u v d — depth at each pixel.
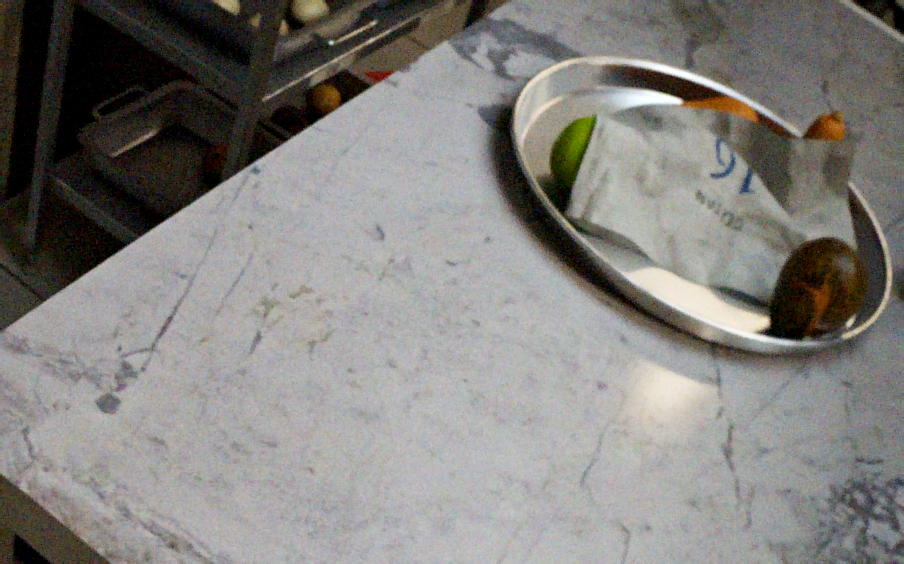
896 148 1.306
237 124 1.695
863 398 1.016
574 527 0.869
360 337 0.946
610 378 0.969
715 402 0.975
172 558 0.796
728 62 1.335
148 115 2.118
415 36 2.883
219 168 2.061
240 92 1.693
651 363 0.989
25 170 2.252
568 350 0.979
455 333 0.968
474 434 0.906
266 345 0.924
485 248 1.038
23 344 0.884
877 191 1.235
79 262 2.217
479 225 1.055
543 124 1.170
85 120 2.302
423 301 0.983
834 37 1.450
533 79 1.161
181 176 2.092
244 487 0.841
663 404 0.962
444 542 0.841
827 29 1.460
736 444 0.950
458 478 0.878
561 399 0.944
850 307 0.987
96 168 2.043
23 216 2.267
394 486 0.863
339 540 0.827
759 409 0.980
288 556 0.812
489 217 1.065
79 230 2.268
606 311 1.018
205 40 1.747
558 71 1.187
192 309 0.934
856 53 1.437
